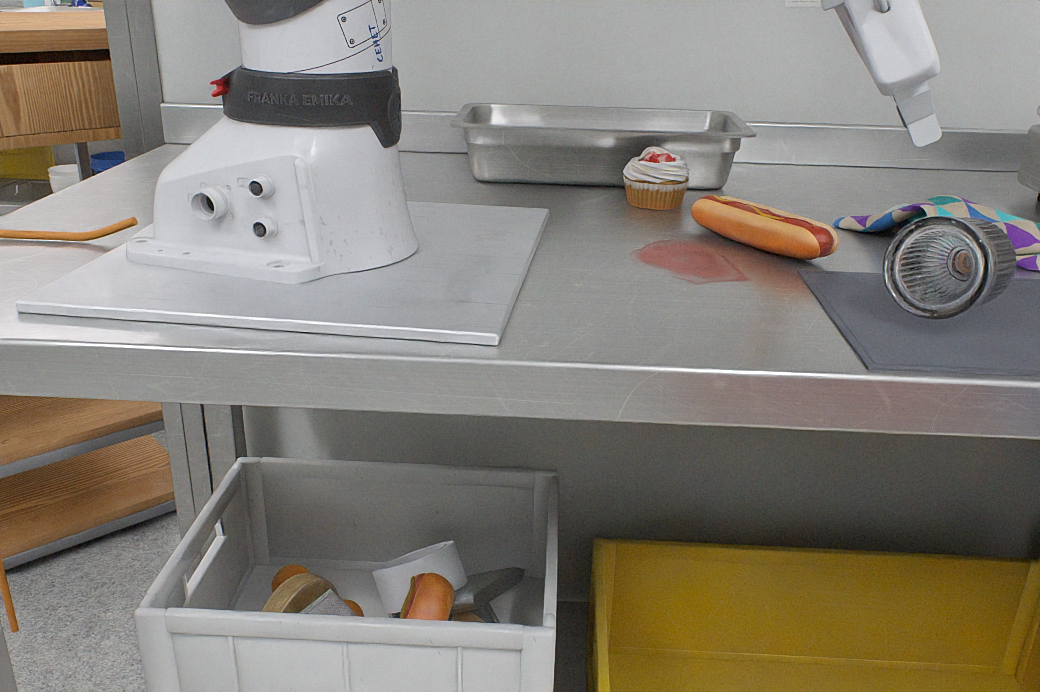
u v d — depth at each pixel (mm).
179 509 1418
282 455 1378
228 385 573
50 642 1580
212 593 1037
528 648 856
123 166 1036
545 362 558
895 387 552
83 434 1751
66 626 1618
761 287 697
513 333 598
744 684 1230
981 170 1131
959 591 1212
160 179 685
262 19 620
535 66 1144
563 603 1400
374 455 1371
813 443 1329
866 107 1144
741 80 1139
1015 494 1346
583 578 1439
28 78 1500
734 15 1110
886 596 1221
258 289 640
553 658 863
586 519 1397
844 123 1153
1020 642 1238
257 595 1129
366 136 666
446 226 803
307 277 657
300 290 640
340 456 1374
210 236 687
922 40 530
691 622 1252
